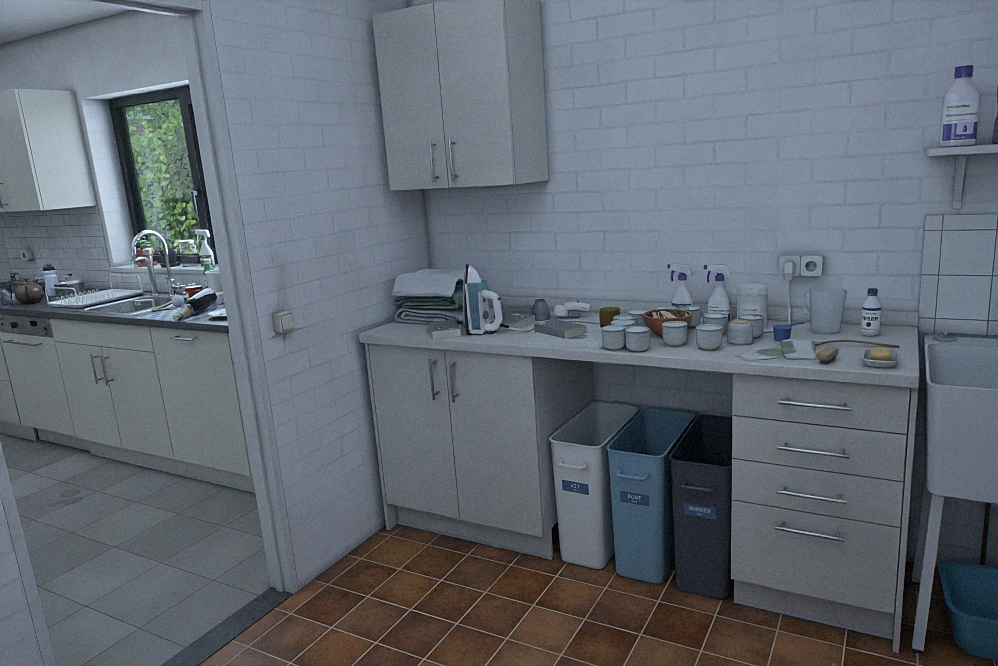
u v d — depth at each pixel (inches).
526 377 103.36
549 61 113.66
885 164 94.62
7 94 163.79
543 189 119.47
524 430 105.75
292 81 101.86
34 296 169.94
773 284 105.18
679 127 106.35
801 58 96.42
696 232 108.84
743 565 93.92
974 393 75.96
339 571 113.08
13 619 73.11
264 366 100.34
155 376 146.09
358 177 115.27
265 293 99.70
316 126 106.48
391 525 125.23
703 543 98.15
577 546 109.23
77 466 163.46
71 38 169.41
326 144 108.52
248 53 94.86
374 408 119.48
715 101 103.03
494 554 114.83
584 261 118.98
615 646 91.51
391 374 115.83
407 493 120.47
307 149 105.15
